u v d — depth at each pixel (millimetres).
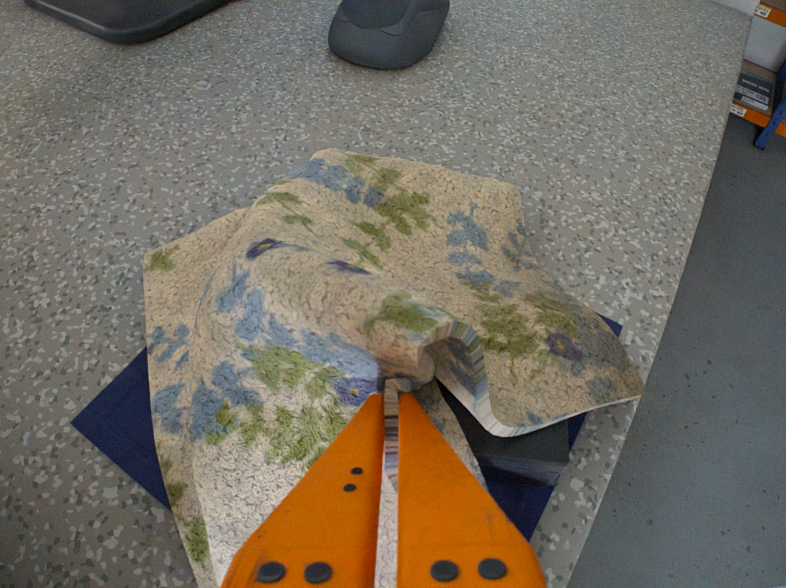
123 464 178
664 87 355
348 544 82
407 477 103
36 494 169
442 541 82
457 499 94
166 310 207
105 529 165
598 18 417
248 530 141
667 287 243
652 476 1108
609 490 1087
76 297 221
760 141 1879
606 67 366
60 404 190
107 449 181
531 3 424
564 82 348
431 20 352
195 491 159
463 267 214
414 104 320
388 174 226
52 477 173
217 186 267
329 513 91
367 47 334
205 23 375
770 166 1832
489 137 304
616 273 246
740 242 1571
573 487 183
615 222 267
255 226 169
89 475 175
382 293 125
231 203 260
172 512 169
